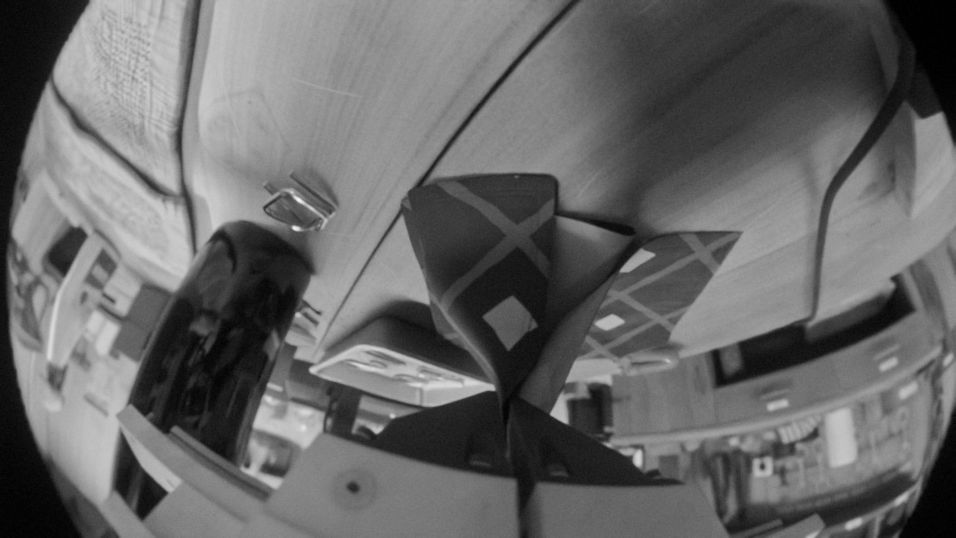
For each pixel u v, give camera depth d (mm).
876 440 427
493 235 117
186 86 62
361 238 138
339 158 97
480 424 75
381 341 192
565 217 108
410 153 94
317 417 1431
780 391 695
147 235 138
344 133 87
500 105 76
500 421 80
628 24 52
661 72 60
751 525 749
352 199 115
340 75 70
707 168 81
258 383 119
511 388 100
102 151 67
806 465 695
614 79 65
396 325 208
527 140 85
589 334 200
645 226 110
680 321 178
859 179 59
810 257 104
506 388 98
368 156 96
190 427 77
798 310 149
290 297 145
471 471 50
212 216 131
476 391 364
